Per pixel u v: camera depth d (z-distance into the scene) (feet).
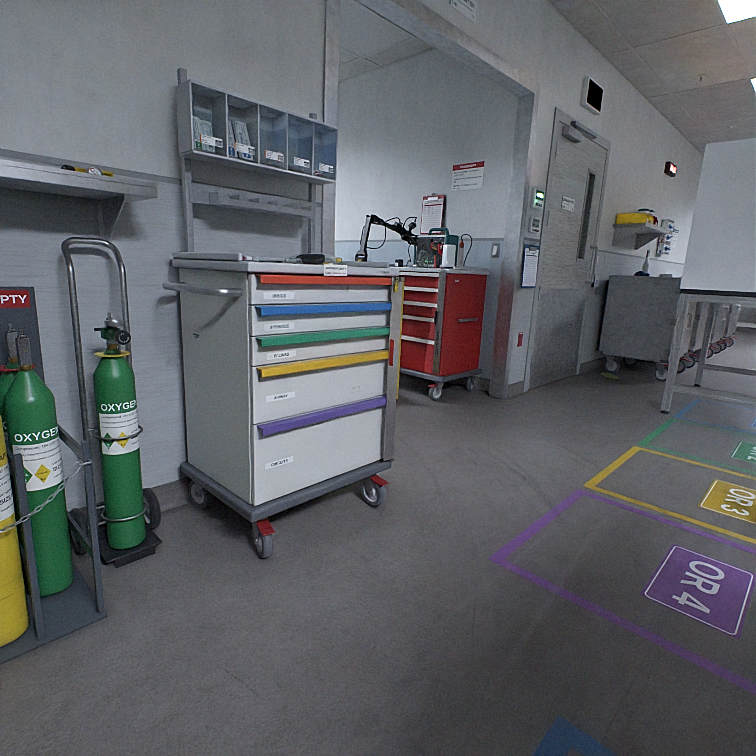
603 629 4.322
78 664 3.710
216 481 5.476
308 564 5.072
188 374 5.627
